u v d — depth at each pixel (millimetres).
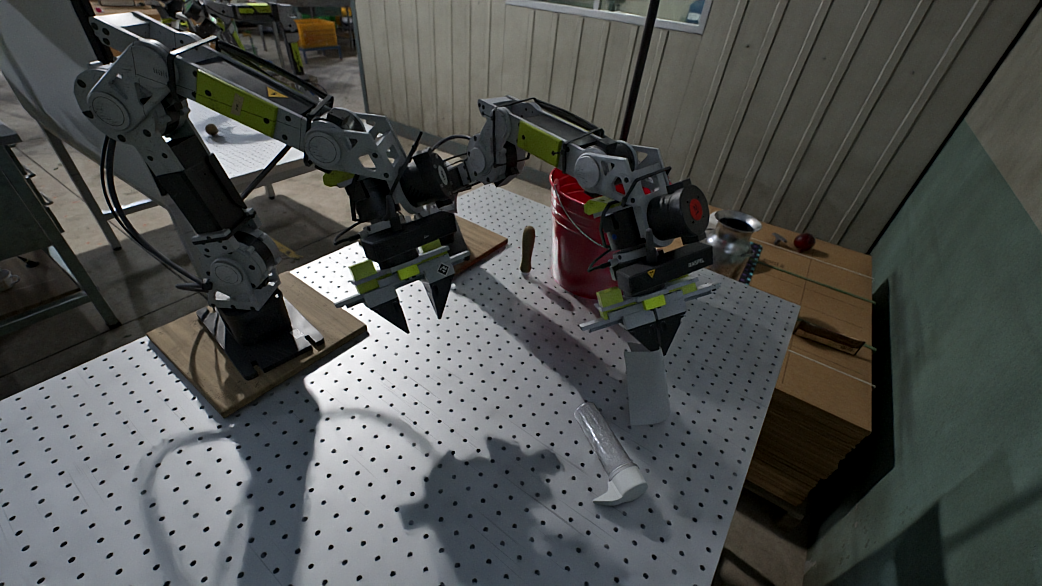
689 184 508
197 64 470
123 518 504
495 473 585
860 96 2181
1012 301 1017
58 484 528
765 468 1415
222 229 585
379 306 586
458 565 500
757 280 1707
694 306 920
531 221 1162
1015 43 1839
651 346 613
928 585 843
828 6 2089
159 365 682
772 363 801
